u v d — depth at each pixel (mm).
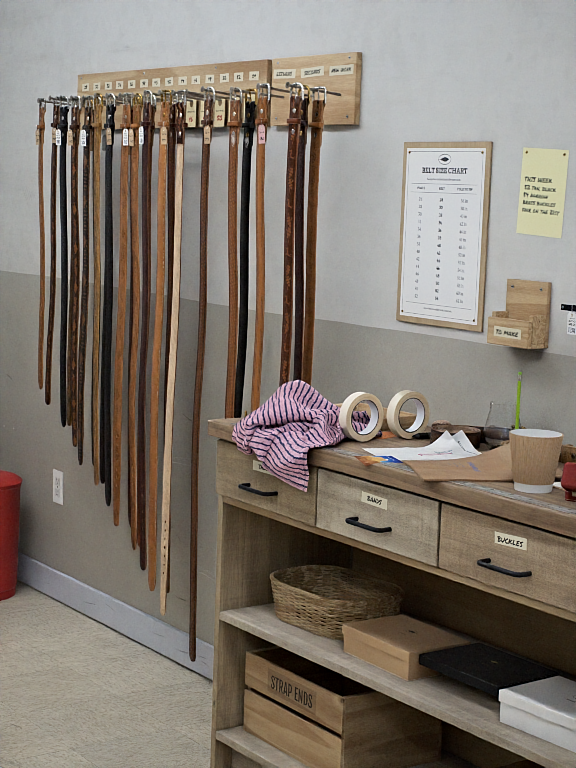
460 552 2971
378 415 3450
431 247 3652
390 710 3512
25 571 5521
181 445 4636
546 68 3330
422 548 3063
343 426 3408
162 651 4752
